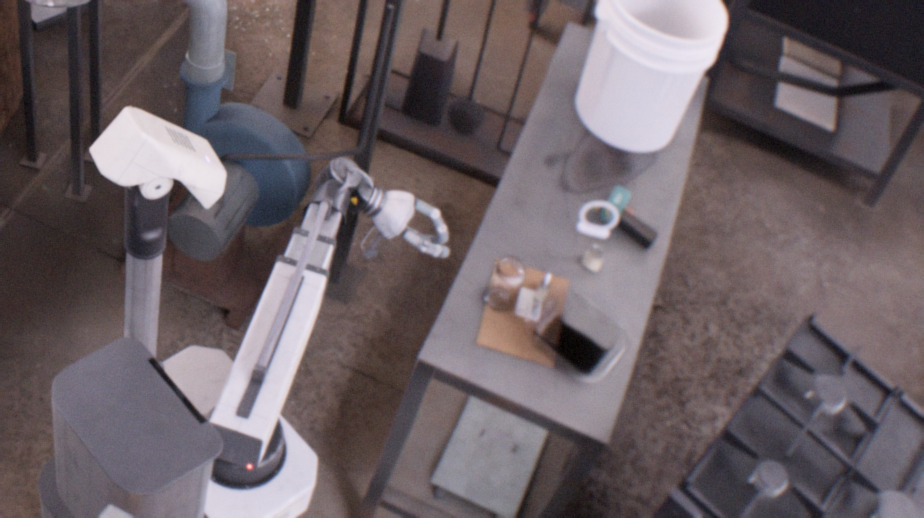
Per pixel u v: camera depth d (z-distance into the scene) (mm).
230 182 2928
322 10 4055
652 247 2266
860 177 3351
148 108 3724
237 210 2978
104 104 3748
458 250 3242
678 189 2380
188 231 2969
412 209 2090
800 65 3522
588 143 2497
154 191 1498
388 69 2600
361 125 2750
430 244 2100
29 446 2865
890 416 1713
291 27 3991
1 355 3068
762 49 3618
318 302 1891
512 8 4039
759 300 3026
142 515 1516
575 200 2374
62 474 1700
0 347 3086
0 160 3585
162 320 3125
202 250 2985
